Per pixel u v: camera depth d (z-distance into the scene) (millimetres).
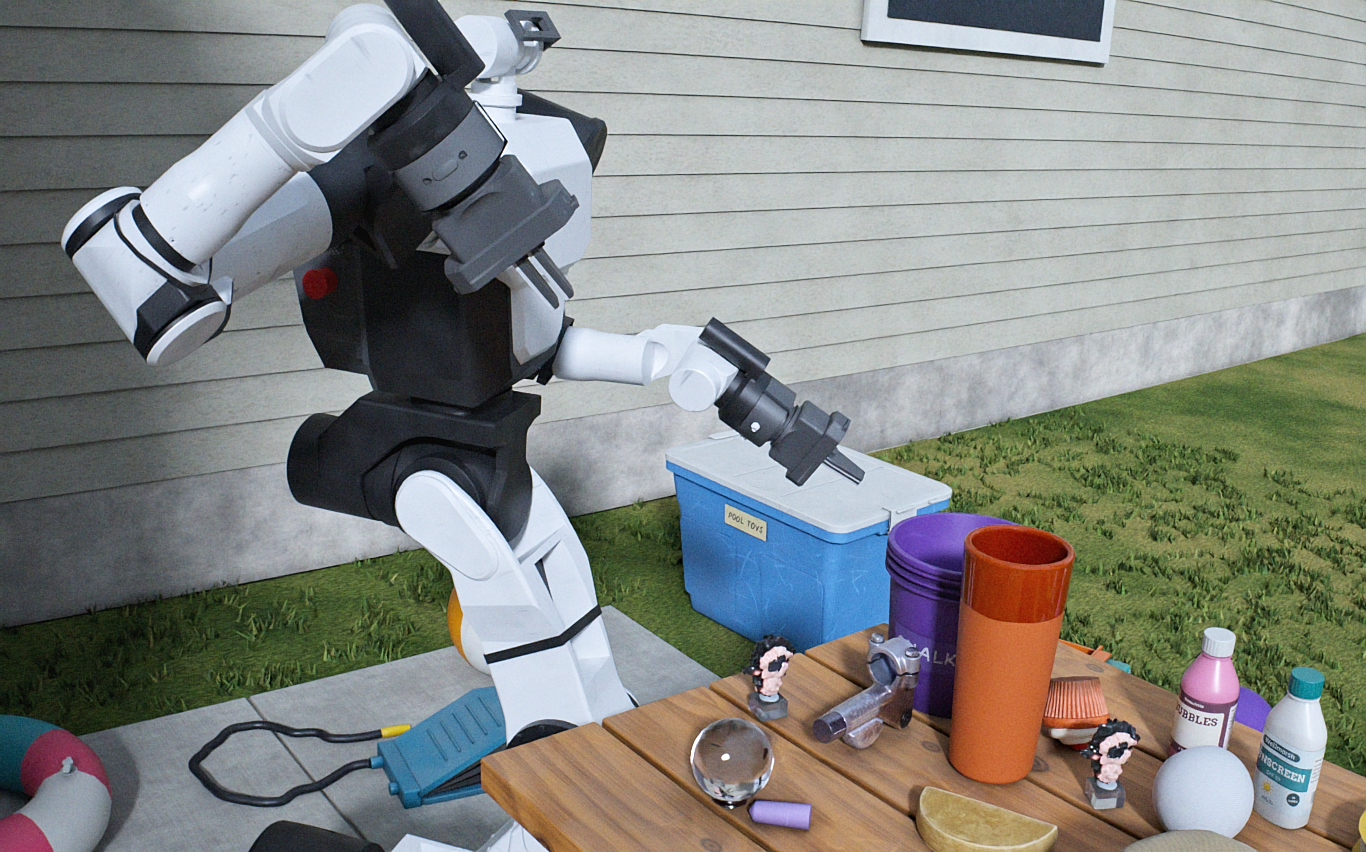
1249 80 6146
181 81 2728
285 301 3012
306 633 2863
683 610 3258
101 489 2743
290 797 2216
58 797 1893
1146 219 5694
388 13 1013
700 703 1402
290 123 913
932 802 1213
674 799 1214
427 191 993
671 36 3707
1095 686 1384
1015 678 1271
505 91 1398
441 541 1413
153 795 2153
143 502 2823
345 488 1451
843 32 4195
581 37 3489
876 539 2986
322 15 2948
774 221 4132
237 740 2381
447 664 2821
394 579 3191
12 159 2486
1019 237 5065
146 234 914
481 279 1044
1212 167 6028
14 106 2470
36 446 2615
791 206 4167
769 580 3035
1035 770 1338
